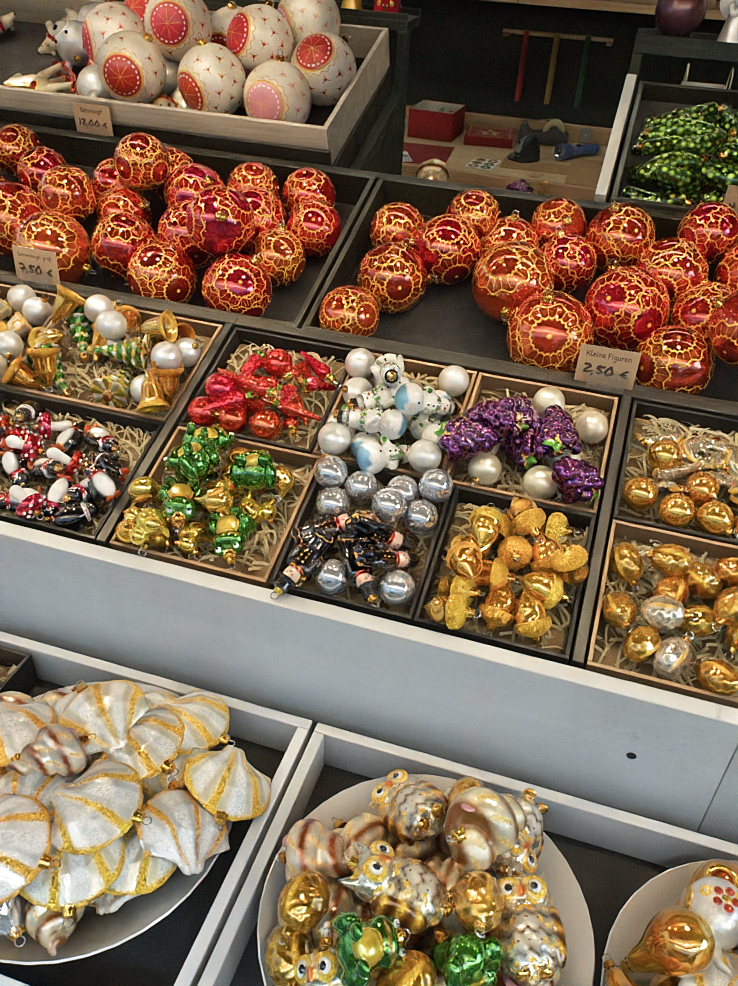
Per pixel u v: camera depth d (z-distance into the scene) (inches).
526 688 23.01
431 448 26.58
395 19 43.19
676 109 39.48
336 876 20.45
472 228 33.18
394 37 103.89
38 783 21.53
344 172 37.39
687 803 23.62
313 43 38.59
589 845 24.26
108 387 29.51
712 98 40.08
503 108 104.62
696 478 25.78
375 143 42.22
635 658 22.90
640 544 25.82
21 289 32.80
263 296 32.55
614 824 23.53
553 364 29.49
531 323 29.21
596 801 24.75
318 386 29.17
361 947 17.62
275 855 21.79
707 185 35.20
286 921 19.16
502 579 24.25
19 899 20.21
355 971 17.63
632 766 23.46
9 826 20.02
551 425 25.98
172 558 25.70
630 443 28.25
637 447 27.88
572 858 23.92
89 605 26.89
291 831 21.04
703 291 29.84
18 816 20.21
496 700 23.64
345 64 38.96
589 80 100.08
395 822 21.74
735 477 26.39
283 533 26.75
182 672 27.40
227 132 38.78
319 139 37.59
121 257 34.10
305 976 18.37
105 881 20.27
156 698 25.23
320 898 19.41
